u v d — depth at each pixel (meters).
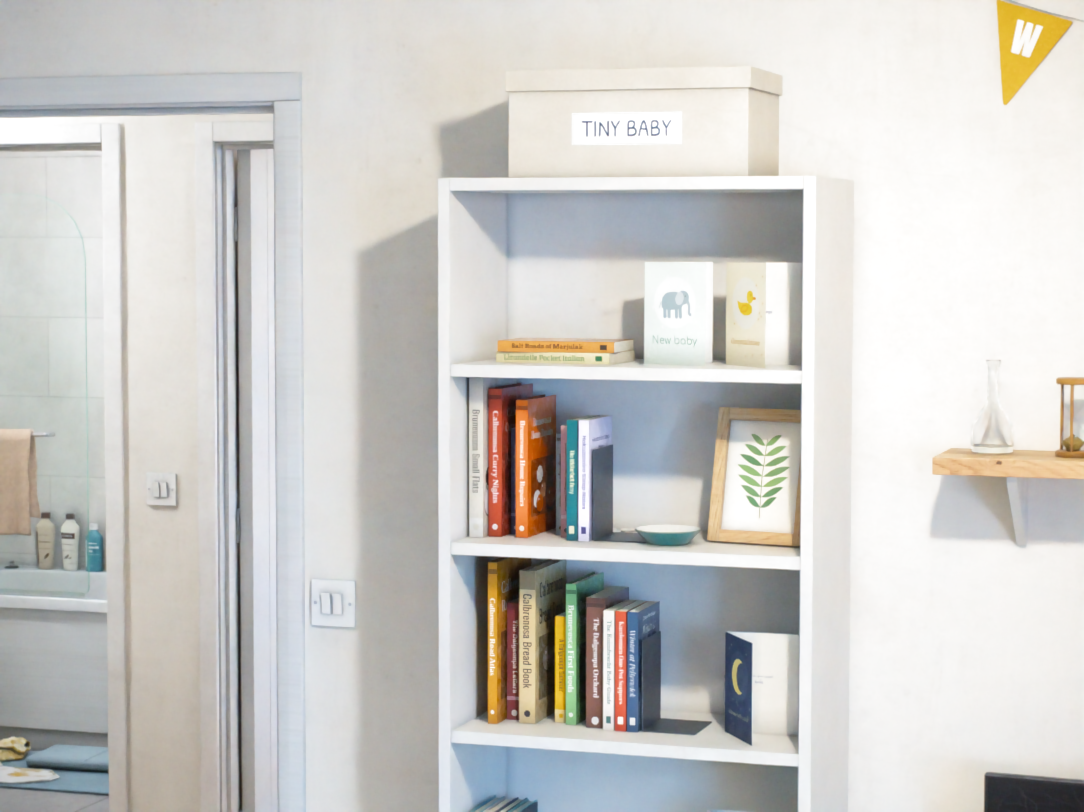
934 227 4.064
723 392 4.162
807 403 3.824
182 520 6.423
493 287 4.199
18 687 8.675
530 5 4.257
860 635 4.148
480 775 4.194
